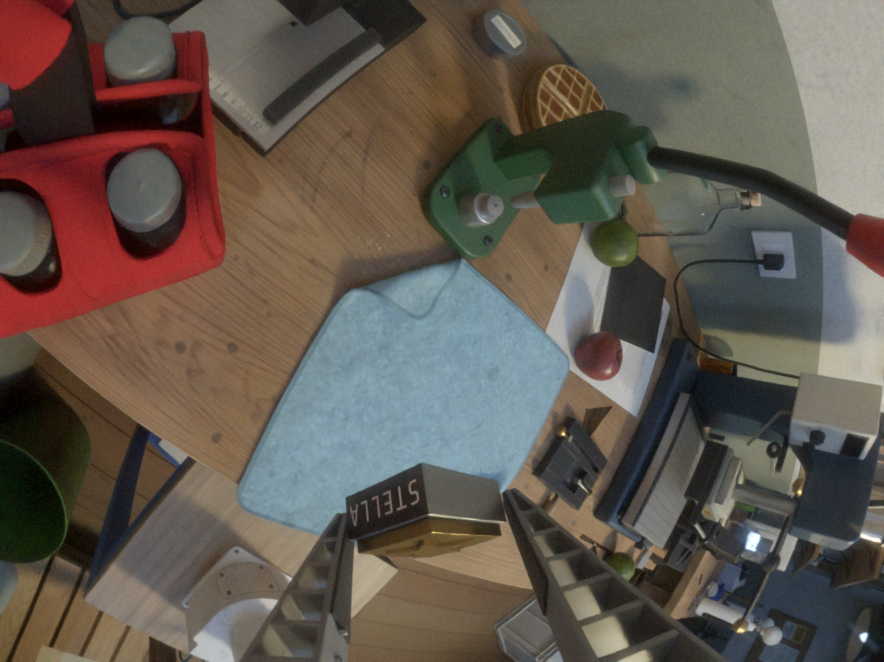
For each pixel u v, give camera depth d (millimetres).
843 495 407
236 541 372
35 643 480
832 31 219
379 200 369
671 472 687
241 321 308
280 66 254
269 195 309
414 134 381
